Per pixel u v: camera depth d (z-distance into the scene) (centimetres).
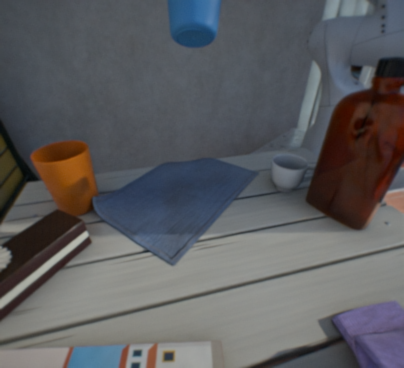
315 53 65.0
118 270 28.3
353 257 30.1
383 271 27.9
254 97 99.9
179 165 48.9
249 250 30.6
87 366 18.9
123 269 28.4
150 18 76.6
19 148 88.2
